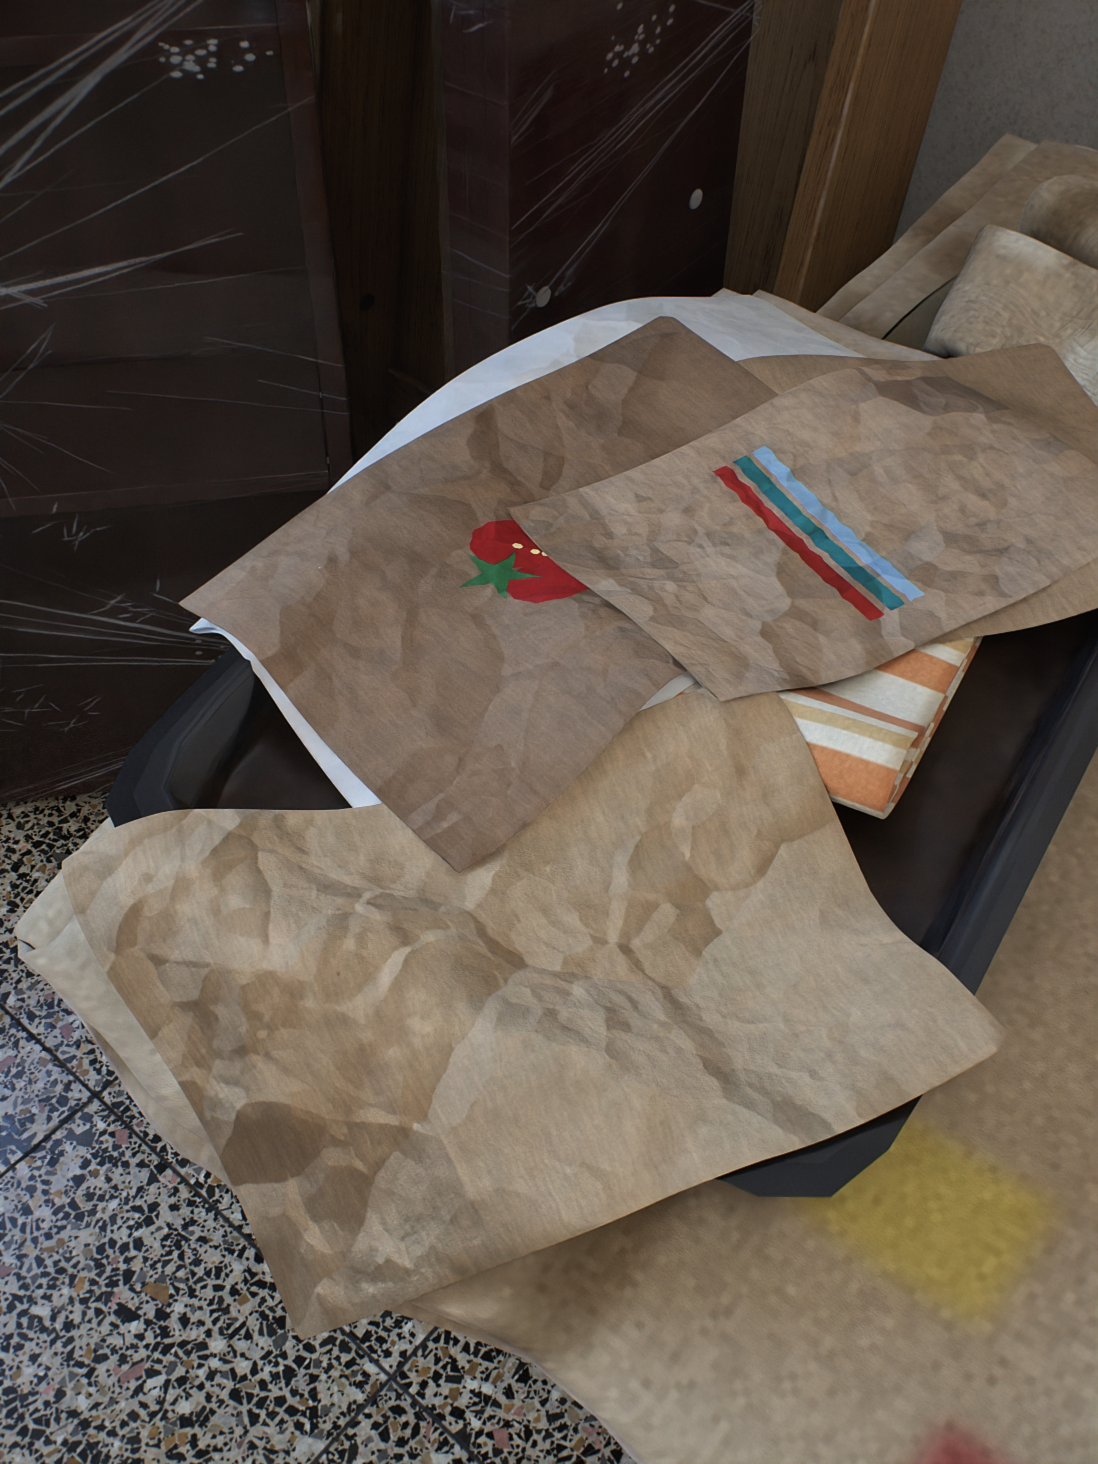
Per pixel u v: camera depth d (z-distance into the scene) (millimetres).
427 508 725
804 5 1186
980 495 739
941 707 670
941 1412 510
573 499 746
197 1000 583
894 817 641
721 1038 558
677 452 770
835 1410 515
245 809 615
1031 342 848
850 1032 553
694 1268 545
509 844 626
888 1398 514
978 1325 519
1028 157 1084
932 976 558
